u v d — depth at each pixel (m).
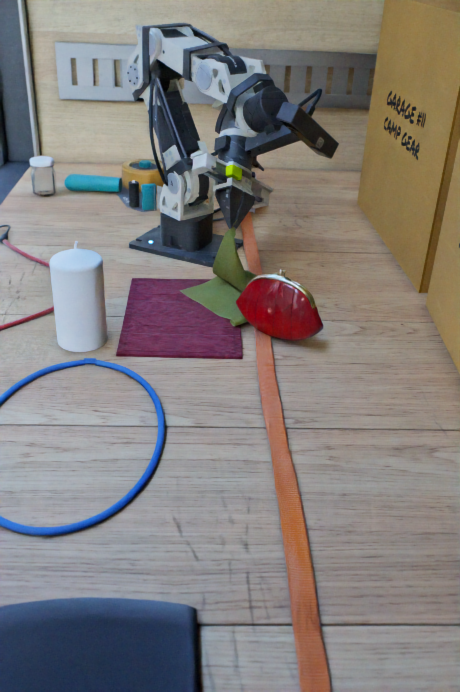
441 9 1.059
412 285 1.184
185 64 1.085
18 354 0.942
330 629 0.581
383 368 0.946
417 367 0.952
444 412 0.861
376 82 1.406
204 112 1.696
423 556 0.655
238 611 0.593
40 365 0.920
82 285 0.902
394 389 0.902
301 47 1.627
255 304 0.987
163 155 1.202
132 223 1.391
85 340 0.944
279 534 0.673
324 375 0.925
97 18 1.582
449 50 1.028
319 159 1.763
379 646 0.569
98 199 1.511
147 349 0.958
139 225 1.383
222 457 0.770
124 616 0.557
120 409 0.841
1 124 1.675
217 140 1.060
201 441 0.793
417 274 1.166
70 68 1.622
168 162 1.197
